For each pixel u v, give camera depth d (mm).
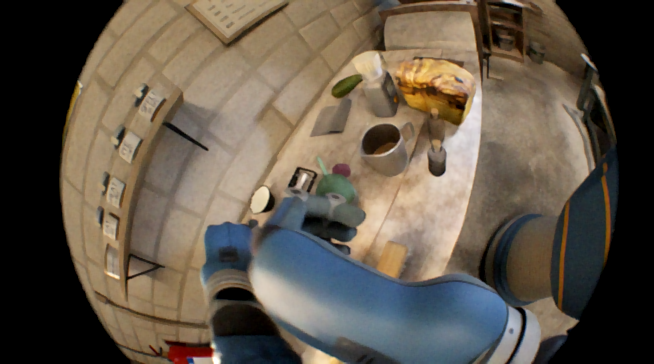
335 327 62
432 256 274
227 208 542
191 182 420
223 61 382
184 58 277
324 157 532
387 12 662
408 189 360
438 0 538
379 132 373
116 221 152
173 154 353
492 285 563
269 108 575
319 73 688
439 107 358
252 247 94
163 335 238
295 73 604
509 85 1021
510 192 794
